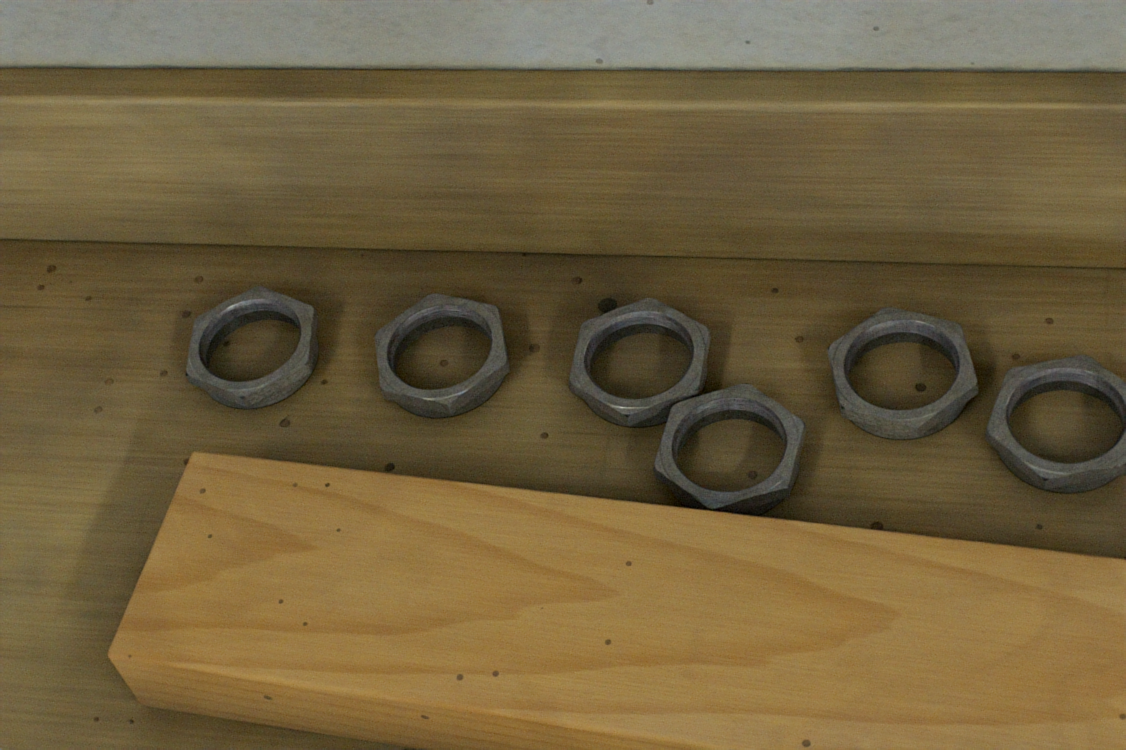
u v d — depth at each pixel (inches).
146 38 31.31
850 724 24.83
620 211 31.21
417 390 30.44
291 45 30.86
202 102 30.90
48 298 33.71
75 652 29.22
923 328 29.66
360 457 30.55
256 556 27.89
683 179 30.35
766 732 24.95
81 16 31.16
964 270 30.82
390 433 30.73
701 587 26.39
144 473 31.06
